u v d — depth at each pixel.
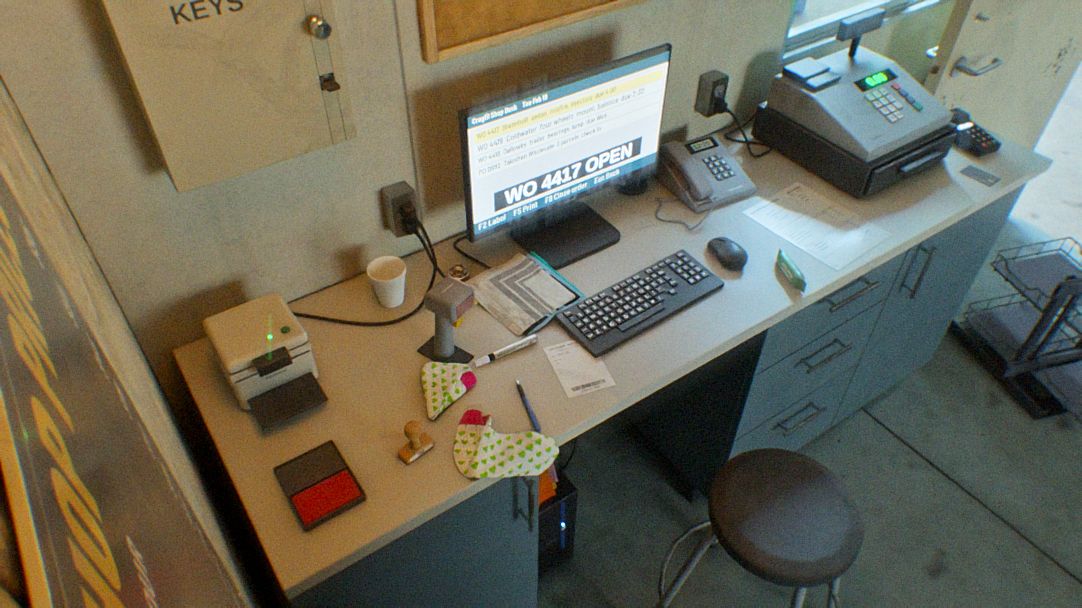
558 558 2.132
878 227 1.847
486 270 1.703
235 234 1.482
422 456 1.362
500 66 1.610
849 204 1.916
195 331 1.559
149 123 1.205
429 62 1.479
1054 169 3.668
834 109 1.913
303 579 1.197
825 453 2.479
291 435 1.393
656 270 1.698
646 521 2.296
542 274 1.687
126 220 1.344
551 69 1.694
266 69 1.236
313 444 1.379
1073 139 3.862
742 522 1.603
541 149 1.589
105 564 0.249
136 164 1.297
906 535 2.271
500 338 1.573
